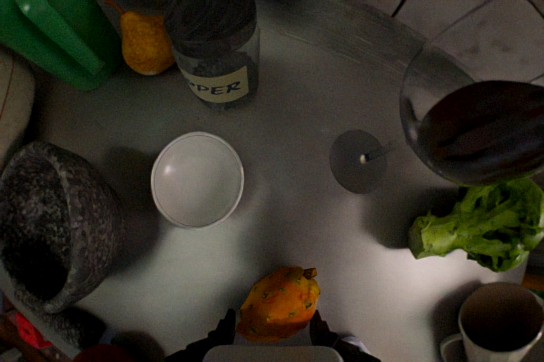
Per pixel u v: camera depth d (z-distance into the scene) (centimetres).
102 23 17.6
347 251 23.6
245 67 17.4
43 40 11.6
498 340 20.0
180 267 22.0
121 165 22.7
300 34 24.8
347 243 23.7
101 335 19.7
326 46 25.3
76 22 13.6
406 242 24.2
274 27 25.0
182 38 12.7
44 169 15.3
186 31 12.9
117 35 21.8
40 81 22.7
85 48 14.1
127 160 22.8
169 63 22.4
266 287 18.3
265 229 23.2
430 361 22.5
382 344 22.5
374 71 26.1
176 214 20.9
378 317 22.9
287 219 23.5
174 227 22.5
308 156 24.4
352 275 23.3
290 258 23.0
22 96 17.4
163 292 21.5
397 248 24.1
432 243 18.6
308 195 24.0
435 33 17.6
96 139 22.7
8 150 16.6
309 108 25.1
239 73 17.6
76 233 11.8
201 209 22.2
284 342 21.8
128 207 22.2
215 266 22.3
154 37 18.6
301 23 22.9
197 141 21.8
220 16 13.2
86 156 22.4
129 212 22.2
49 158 12.2
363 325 22.7
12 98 15.6
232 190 22.0
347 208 24.1
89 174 15.1
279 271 19.9
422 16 16.6
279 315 16.6
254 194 23.5
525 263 25.9
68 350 18.5
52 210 17.5
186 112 24.0
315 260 23.2
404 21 18.5
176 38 12.7
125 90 23.7
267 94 24.9
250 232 23.0
